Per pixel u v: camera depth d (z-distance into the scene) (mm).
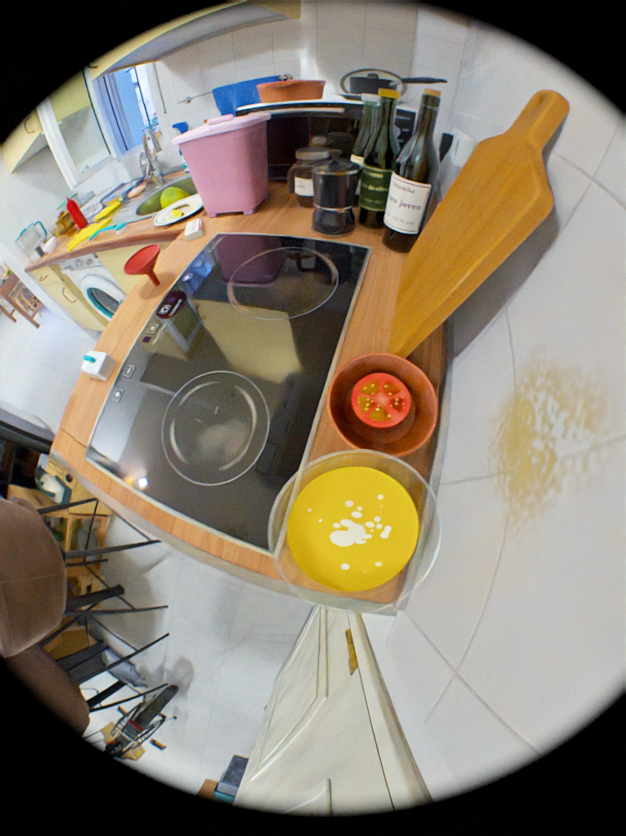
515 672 50
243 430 298
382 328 357
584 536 63
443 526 215
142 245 562
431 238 274
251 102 417
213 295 378
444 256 219
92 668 444
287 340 343
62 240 622
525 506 114
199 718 533
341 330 350
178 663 724
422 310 246
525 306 156
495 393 191
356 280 387
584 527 66
